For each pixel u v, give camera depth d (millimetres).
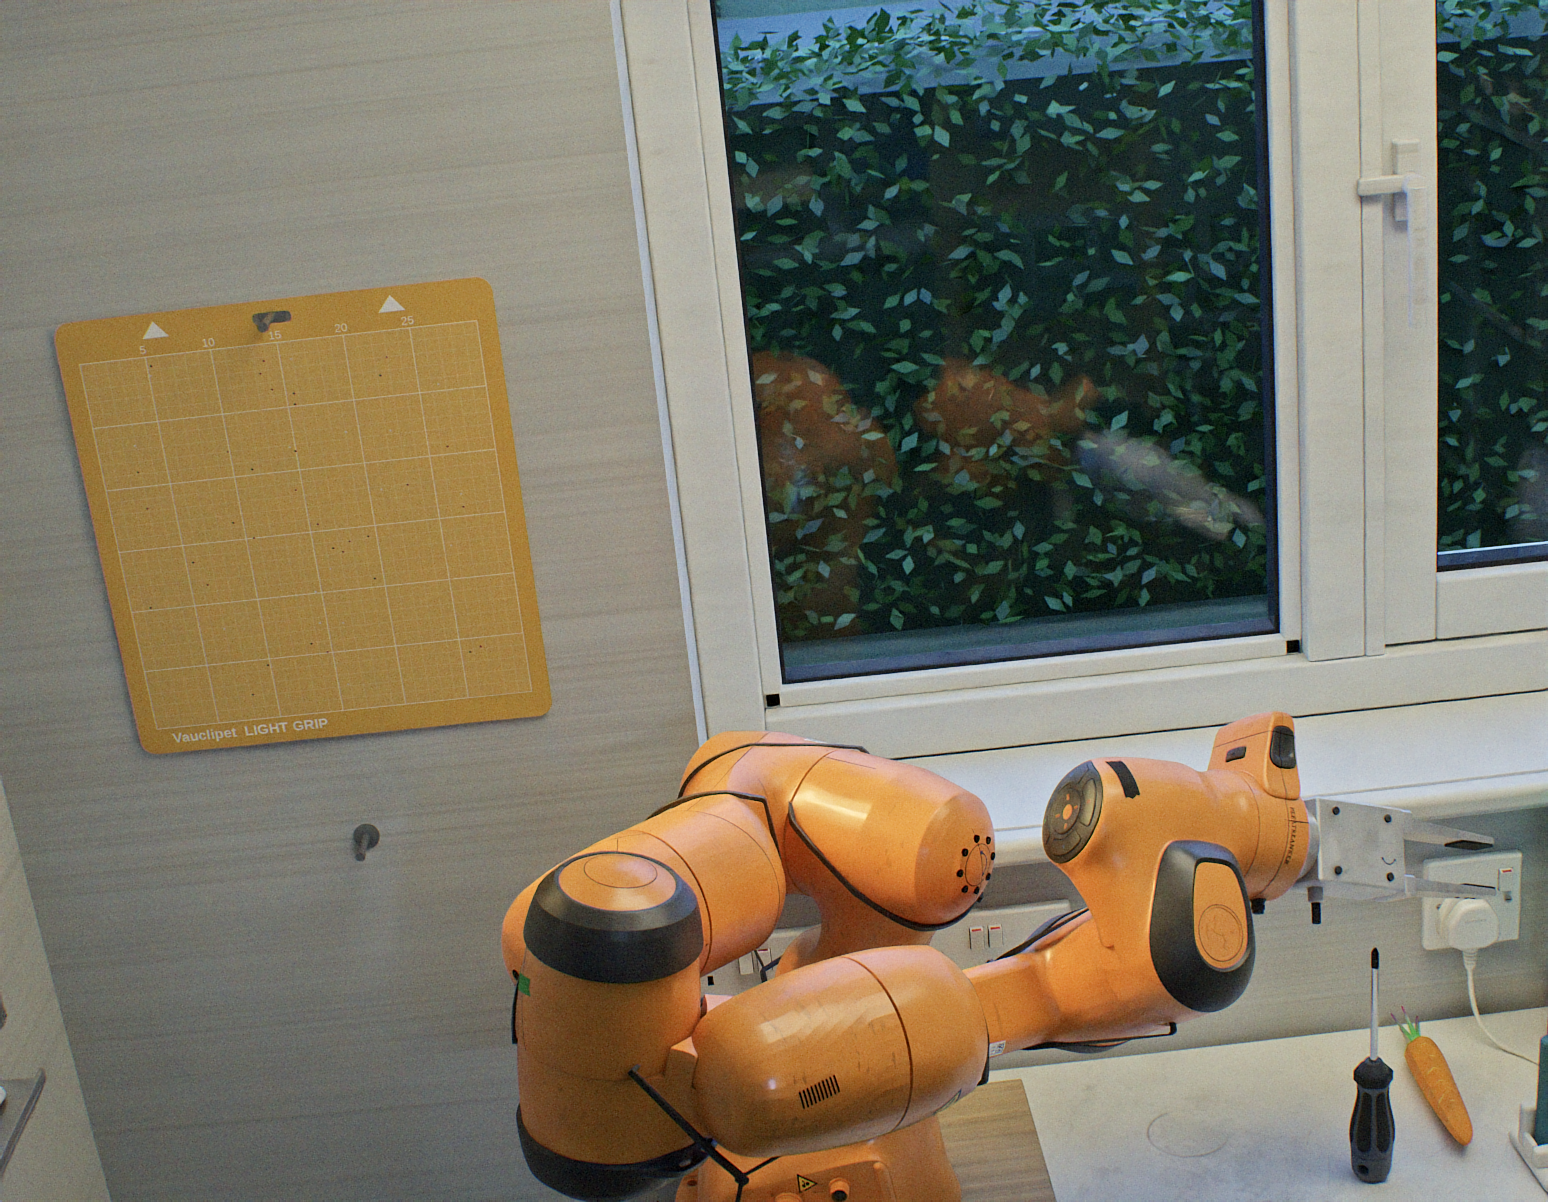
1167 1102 1853
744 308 1869
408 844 1836
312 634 1763
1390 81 1801
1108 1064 1914
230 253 1654
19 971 1794
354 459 1712
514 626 1767
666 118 1779
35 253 1647
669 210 1806
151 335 1671
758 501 1920
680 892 1297
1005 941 1880
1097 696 1976
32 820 1816
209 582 1744
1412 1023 1923
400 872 1845
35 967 1833
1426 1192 1704
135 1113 1922
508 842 1839
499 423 1707
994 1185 1743
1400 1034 1909
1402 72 1798
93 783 1806
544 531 1742
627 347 1692
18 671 1768
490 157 1636
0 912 1766
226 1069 1908
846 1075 1279
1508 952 1915
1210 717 1987
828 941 1586
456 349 1684
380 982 1882
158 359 1678
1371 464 1907
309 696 1782
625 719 1803
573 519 1740
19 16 1584
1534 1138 1712
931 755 2034
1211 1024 1928
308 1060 1908
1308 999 1923
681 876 1435
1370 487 1914
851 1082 1280
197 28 1593
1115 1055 1936
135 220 1642
